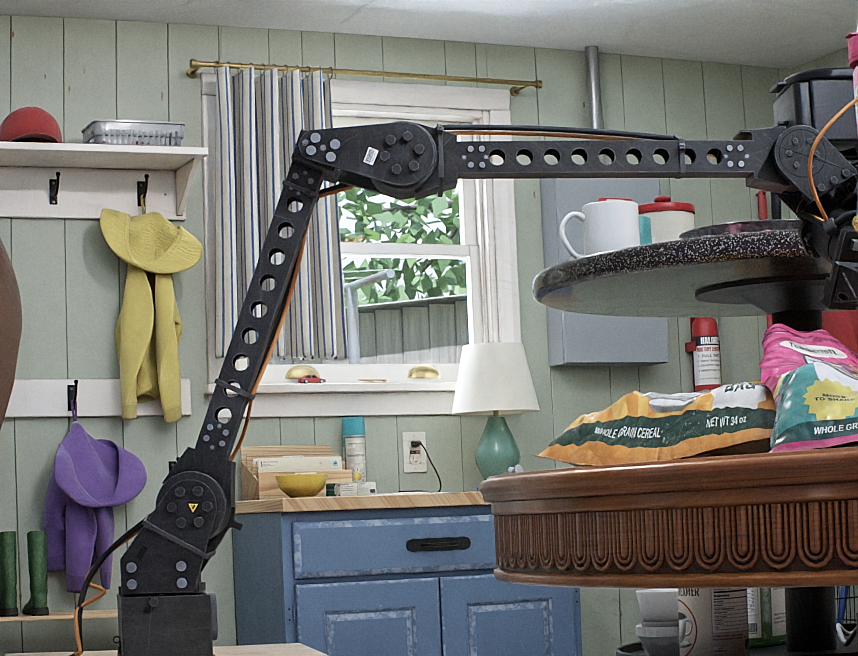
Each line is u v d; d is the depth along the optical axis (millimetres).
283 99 5227
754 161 1818
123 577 1752
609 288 2619
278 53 5328
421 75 5378
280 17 5211
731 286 2615
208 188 5186
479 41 5578
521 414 5526
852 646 2665
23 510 4905
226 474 1786
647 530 1515
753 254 2349
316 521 4795
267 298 1801
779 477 1399
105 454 4944
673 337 5763
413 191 1819
